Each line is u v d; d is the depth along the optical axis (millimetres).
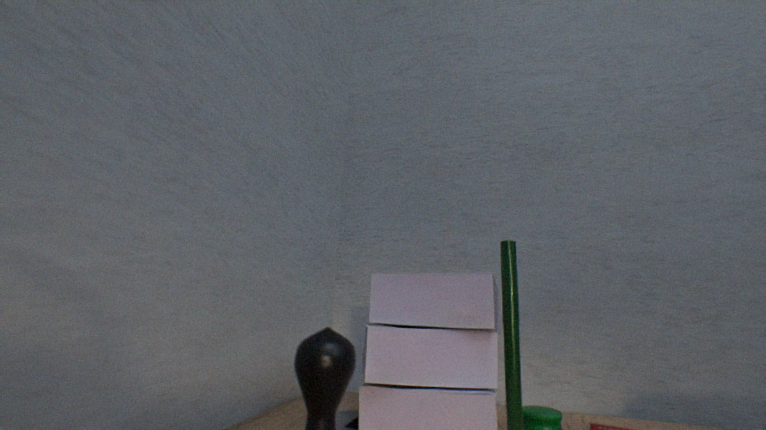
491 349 259
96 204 198
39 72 175
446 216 465
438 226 464
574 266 411
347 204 506
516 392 251
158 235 234
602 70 458
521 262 428
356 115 538
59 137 182
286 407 329
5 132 163
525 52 492
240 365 302
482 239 446
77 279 188
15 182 165
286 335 369
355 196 505
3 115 162
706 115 414
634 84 444
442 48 528
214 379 274
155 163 233
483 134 479
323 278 450
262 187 340
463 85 504
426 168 488
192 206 261
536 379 394
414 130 507
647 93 437
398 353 253
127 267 213
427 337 257
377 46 559
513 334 261
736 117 405
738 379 349
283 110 378
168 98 244
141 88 226
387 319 276
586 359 386
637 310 385
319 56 460
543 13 500
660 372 366
